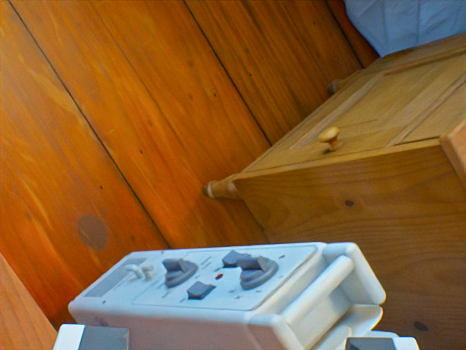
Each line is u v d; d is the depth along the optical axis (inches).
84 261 56.28
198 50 62.36
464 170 40.46
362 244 50.22
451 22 63.34
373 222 48.29
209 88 62.53
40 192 55.20
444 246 45.21
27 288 54.13
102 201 57.35
